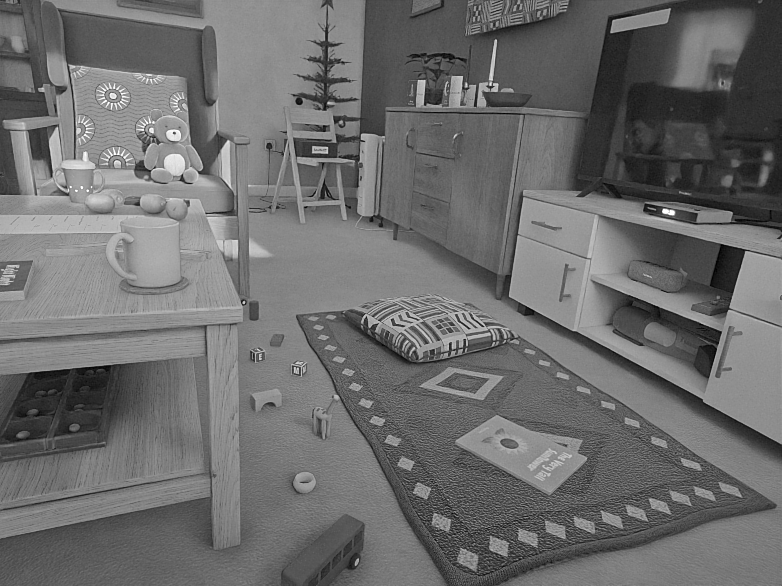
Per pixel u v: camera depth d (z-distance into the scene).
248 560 0.904
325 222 3.867
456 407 1.425
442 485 1.110
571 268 1.840
